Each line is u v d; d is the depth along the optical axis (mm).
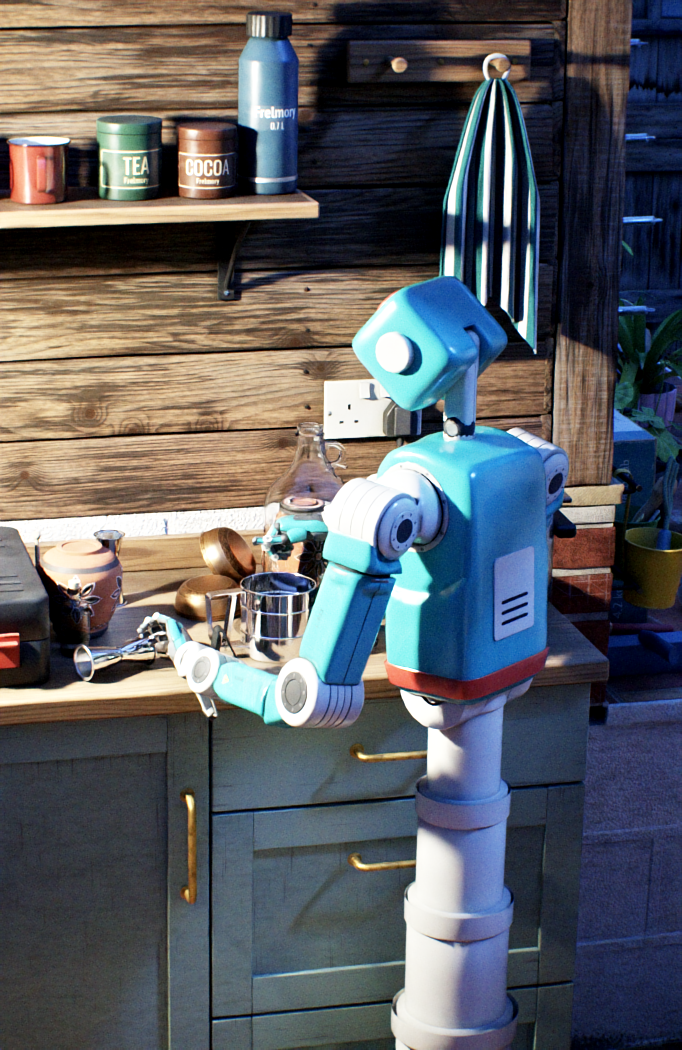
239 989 3511
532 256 3767
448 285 3102
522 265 3784
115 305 3697
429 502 3033
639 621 4411
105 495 3777
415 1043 3270
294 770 3434
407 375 3043
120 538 3619
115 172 3506
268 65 3521
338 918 3525
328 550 3019
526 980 3618
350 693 3061
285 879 3487
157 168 3527
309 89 3675
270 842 3457
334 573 3020
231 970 3499
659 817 4178
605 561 4006
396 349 3030
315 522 3324
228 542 3679
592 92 3778
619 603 4391
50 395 3713
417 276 3796
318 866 3494
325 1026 3561
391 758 3422
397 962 3564
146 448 3772
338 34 3661
